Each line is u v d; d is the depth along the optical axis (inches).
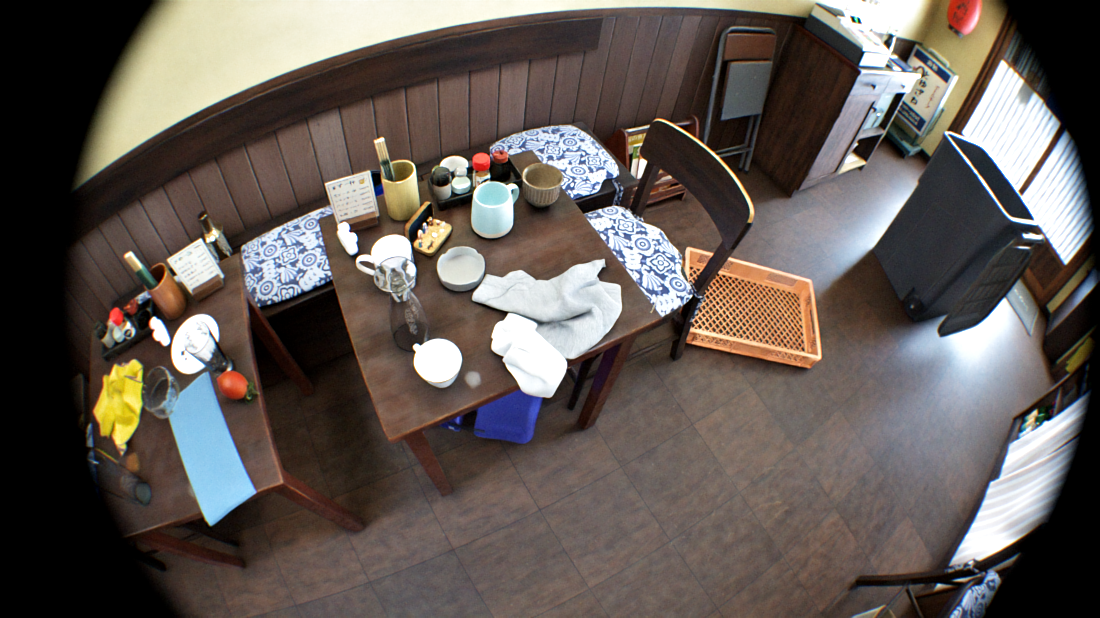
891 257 86.22
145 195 36.77
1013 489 47.65
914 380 73.20
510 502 54.77
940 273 72.28
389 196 39.46
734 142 99.79
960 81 100.17
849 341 76.20
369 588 44.95
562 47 57.72
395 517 51.08
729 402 66.64
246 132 41.37
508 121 64.80
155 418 26.38
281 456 52.09
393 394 32.58
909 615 46.60
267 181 48.94
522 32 52.73
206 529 37.33
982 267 68.17
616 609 48.20
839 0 74.56
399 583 46.22
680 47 68.83
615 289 40.08
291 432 54.35
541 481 56.92
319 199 56.21
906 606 47.68
